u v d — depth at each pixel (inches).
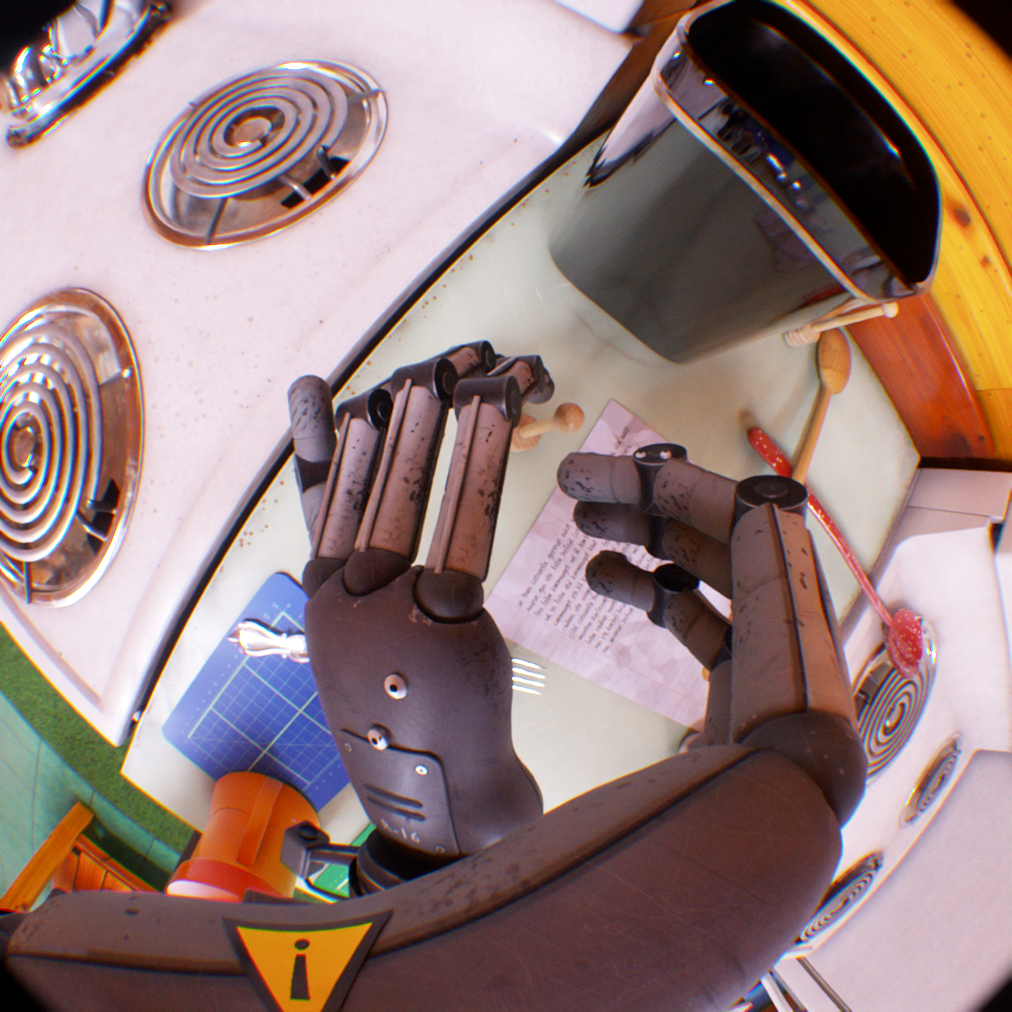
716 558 3.97
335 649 4.14
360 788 4.38
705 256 6.70
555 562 11.31
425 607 3.94
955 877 14.08
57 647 8.59
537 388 5.84
